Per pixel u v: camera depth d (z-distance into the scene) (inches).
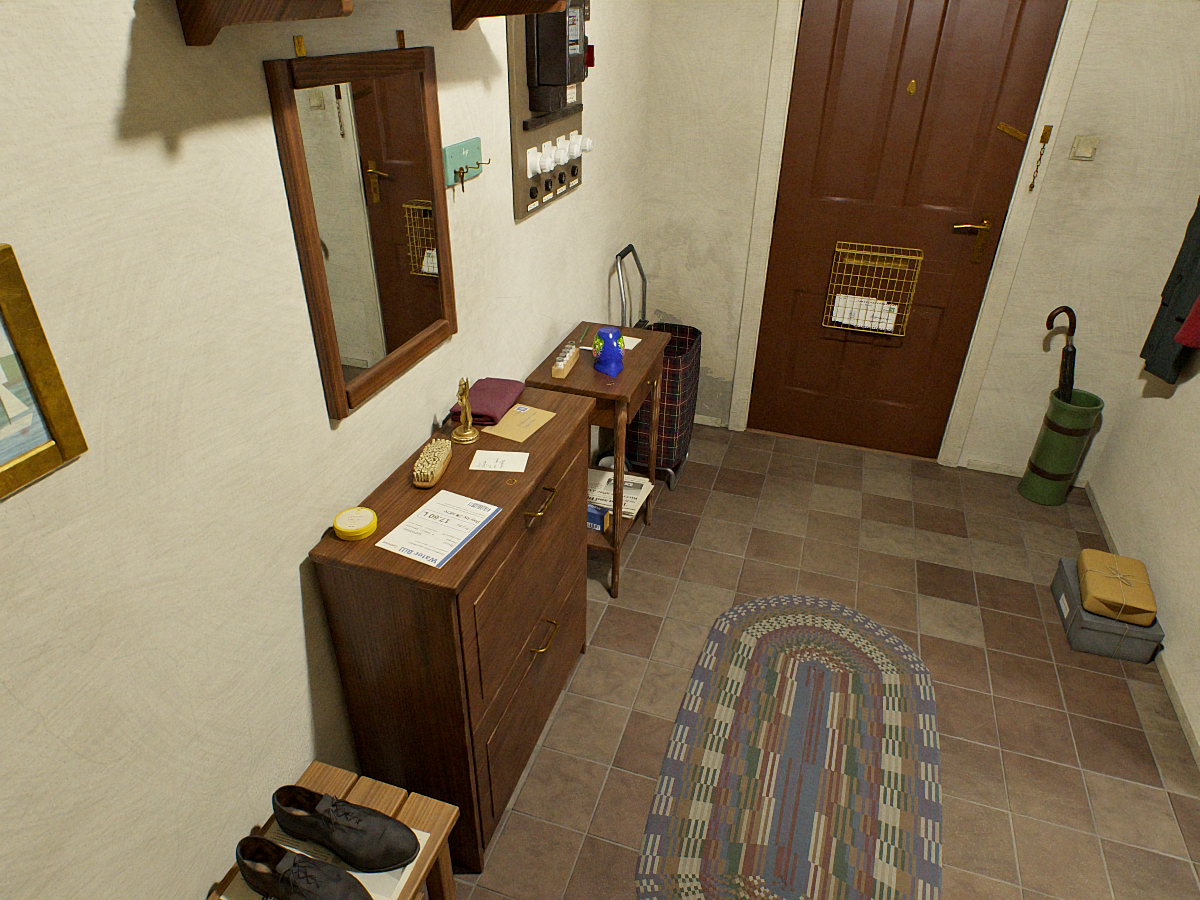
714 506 123.01
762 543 114.80
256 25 43.30
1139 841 74.73
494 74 71.31
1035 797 78.66
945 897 69.67
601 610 101.65
